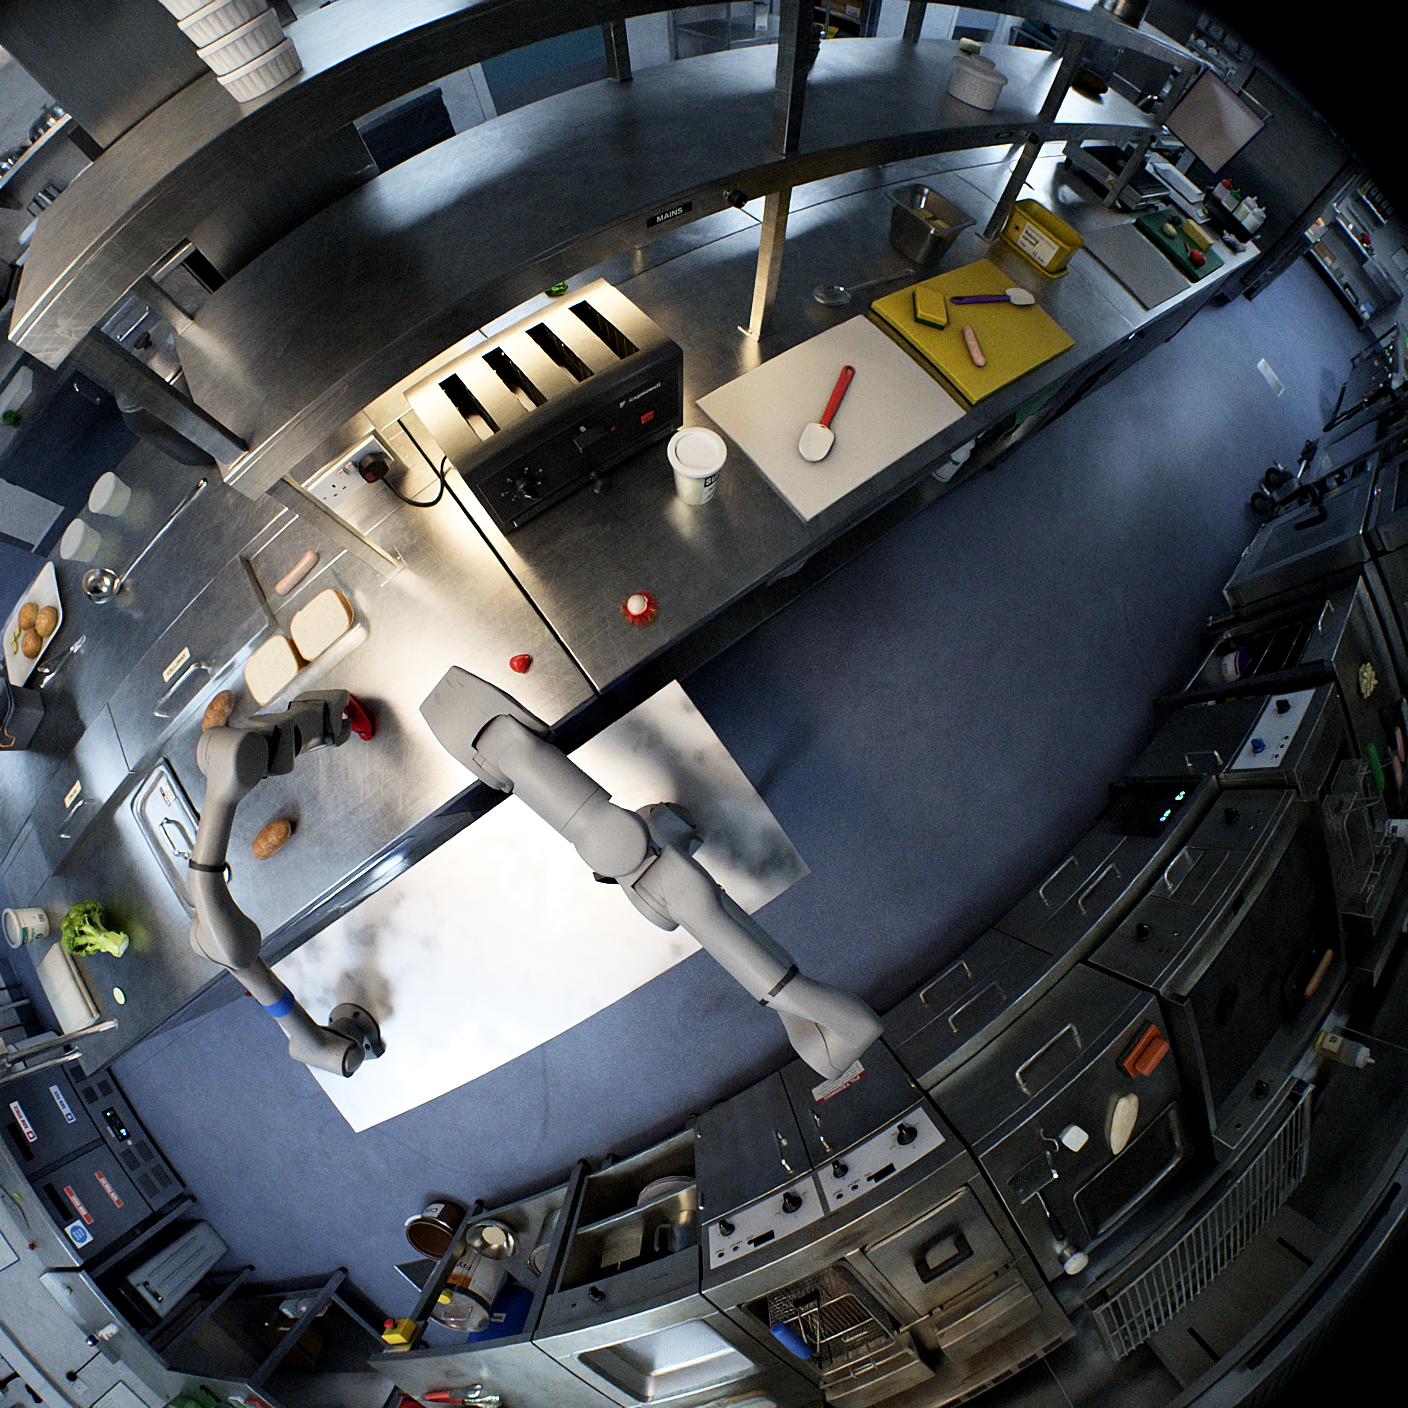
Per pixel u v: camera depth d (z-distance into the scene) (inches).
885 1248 29.21
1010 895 62.87
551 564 36.62
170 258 48.46
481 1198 68.19
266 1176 72.71
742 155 19.69
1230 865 30.20
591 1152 67.04
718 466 30.63
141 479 43.22
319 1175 71.52
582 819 21.69
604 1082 67.73
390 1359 33.44
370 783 37.06
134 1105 77.46
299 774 37.84
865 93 19.35
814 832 67.13
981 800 64.49
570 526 36.67
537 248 20.34
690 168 19.92
